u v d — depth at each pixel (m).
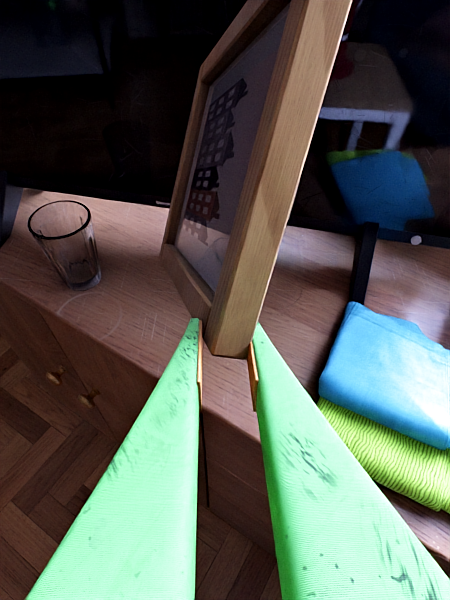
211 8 0.333
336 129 0.392
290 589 0.080
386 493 0.344
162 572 0.078
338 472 0.099
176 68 0.377
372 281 0.512
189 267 0.235
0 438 1.153
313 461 0.102
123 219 0.582
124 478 0.097
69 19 0.362
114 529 0.086
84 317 0.462
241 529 0.802
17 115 0.452
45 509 1.035
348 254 0.544
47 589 0.076
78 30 0.367
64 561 0.080
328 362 0.399
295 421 0.114
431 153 0.392
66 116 0.441
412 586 0.076
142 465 0.100
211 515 1.035
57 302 0.476
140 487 0.095
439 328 0.464
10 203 0.539
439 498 0.321
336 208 0.465
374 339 0.420
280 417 0.115
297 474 0.098
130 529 0.086
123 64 0.384
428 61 0.332
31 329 0.616
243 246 0.137
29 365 0.886
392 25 0.317
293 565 0.081
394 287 0.506
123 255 0.532
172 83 0.389
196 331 0.155
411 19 0.312
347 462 0.101
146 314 0.467
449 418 0.343
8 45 0.391
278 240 0.140
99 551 0.082
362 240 0.474
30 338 0.669
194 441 0.110
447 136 0.376
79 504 1.045
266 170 0.130
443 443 0.334
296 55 0.122
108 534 0.085
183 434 0.110
